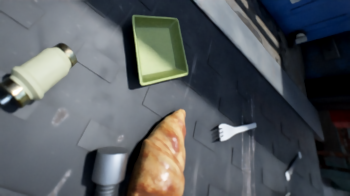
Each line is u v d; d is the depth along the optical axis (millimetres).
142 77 232
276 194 355
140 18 251
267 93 471
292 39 717
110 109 204
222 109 330
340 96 609
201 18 383
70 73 189
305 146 518
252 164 337
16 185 140
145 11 286
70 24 205
